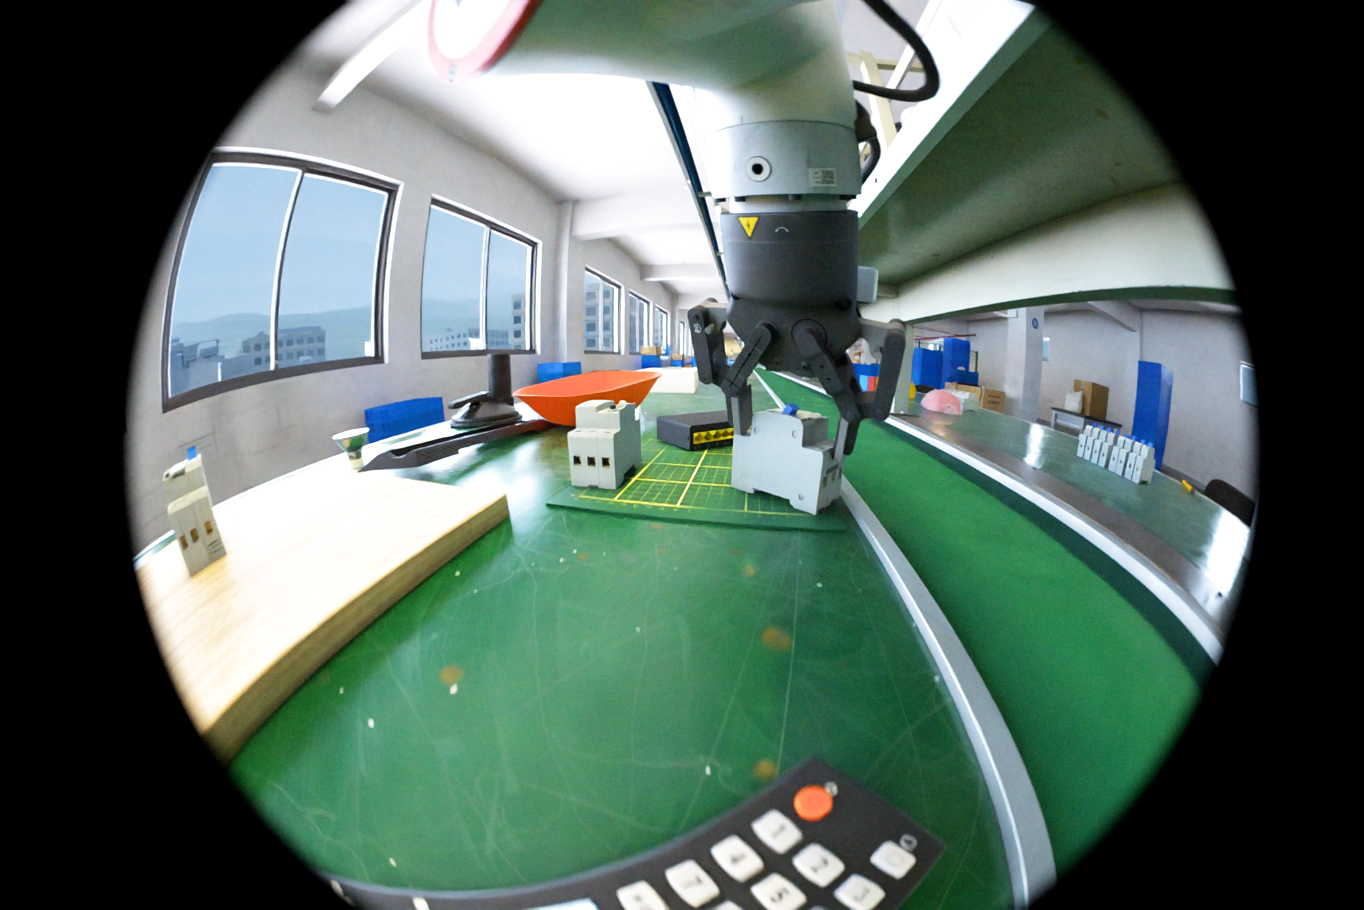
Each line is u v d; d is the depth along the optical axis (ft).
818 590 0.512
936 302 1.587
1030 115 0.216
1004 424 2.475
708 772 0.230
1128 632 0.186
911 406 3.295
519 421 1.720
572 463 0.916
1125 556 0.340
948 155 0.539
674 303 42.458
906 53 0.951
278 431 3.852
